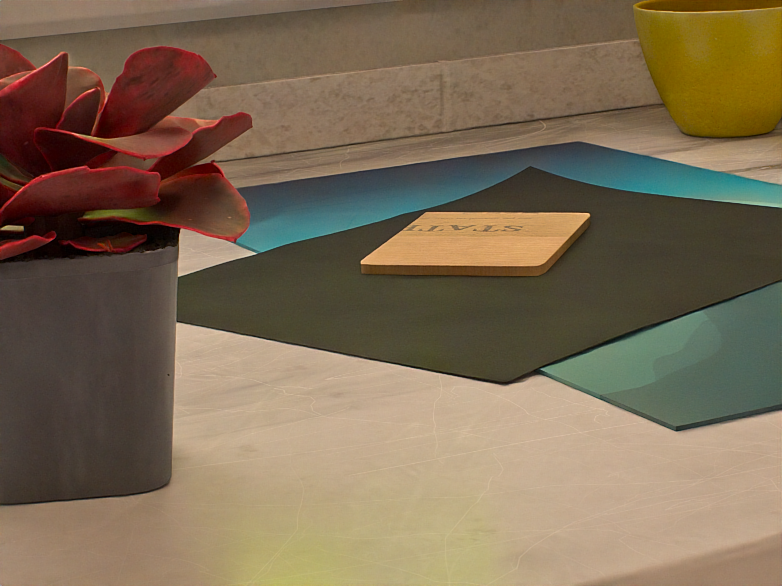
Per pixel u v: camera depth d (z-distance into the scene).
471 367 0.670
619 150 1.069
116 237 0.561
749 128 1.096
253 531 0.530
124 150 0.533
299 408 0.639
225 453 0.597
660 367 0.656
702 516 0.523
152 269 0.544
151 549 0.521
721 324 0.705
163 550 0.520
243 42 1.115
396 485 0.560
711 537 0.508
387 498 0.550
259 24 1.117
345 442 0.601
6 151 0.551
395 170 1.047
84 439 0.556
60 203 0.544
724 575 0.499
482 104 1.180
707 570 0.496
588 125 1.170
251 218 0.941
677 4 1.150
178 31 1.097
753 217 0.878
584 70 1.206
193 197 0.573
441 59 1.171
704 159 1.039
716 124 1.094
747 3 1.150
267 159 1.114
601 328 0.703
